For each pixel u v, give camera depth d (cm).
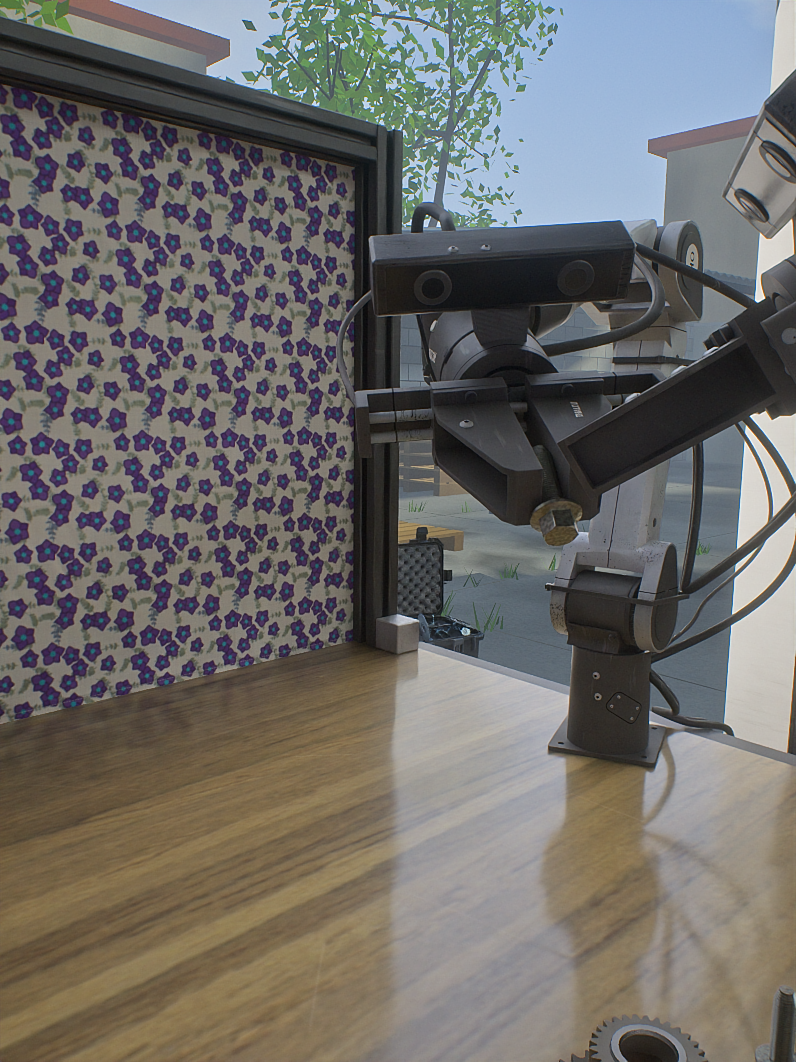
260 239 92.8
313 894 53.8
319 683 92.7
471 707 86.2
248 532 96.3
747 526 246.6
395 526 105.9
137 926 50.4
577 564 76.4
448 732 79.7
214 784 68.6
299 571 101.8
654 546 72.4
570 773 71.4
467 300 42.1
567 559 76.2
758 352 28.7
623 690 73.3
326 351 100.5
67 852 58.3
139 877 55.4
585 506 35.3
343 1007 43.9
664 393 32.5
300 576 102.0
